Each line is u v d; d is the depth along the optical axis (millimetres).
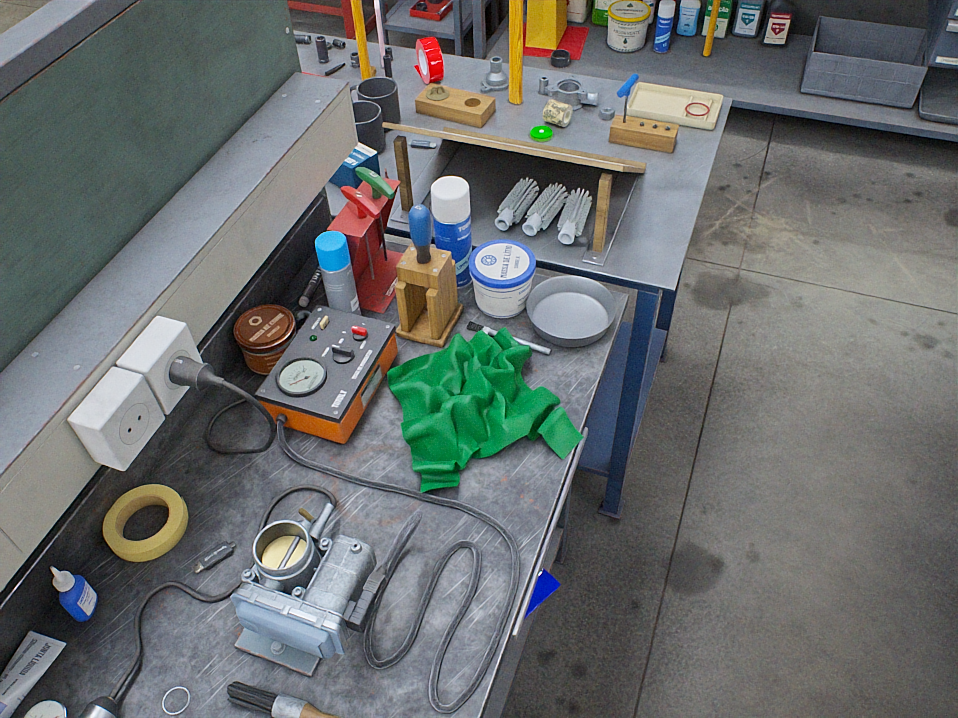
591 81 1983
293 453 1215
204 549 1130
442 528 1137
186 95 1117
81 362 937
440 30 3519
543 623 1970
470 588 1067
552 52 3367
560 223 1590
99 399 923
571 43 3491
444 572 1093
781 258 2798
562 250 1575
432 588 1071
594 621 1969
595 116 1880
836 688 1843
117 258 1057
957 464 2223
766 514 2144
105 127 992
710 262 2802
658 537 2111
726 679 1865
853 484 2194
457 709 974
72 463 934
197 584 1095
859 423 2326
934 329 2554
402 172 1596
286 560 978
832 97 3136
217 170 1178
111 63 976
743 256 2818
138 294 1010
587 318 1392
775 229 2900
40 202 927
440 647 1016
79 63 931
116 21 968
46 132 911
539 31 3437
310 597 924
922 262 2758
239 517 1161
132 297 1007
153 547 1108
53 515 927
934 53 2780
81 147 964
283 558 980
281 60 1312
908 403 2367
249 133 1239
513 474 1192
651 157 1766
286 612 903
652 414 2376
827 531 2104
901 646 1900
